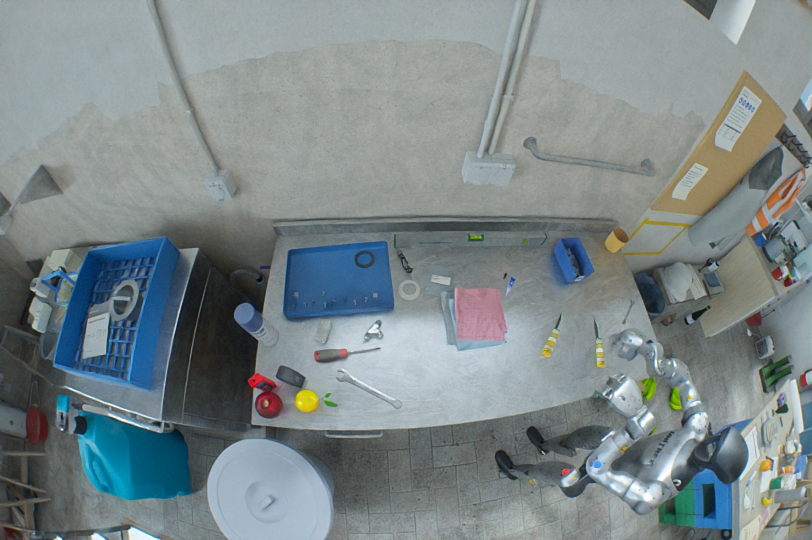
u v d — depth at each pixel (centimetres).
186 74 51.9
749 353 163.9
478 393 80.0
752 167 78.4
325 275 98.2
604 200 105.3
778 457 51.8
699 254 157.3
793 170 73.2
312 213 103.1
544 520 114.1
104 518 72.8
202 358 84.7
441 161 87.6
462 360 85.4
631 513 108.0
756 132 60.7
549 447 126.4
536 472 94.1
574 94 66.6
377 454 136.5
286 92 63.2
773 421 63.7
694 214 111.9
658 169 89.0
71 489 72.1
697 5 40.6
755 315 182.8
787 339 133.1
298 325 88.1
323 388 78.3
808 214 86.2
